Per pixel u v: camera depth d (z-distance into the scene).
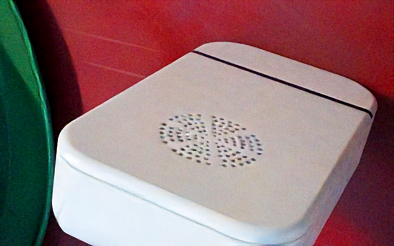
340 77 0.203
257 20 0.213
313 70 0.204
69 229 0.144
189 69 0.186
